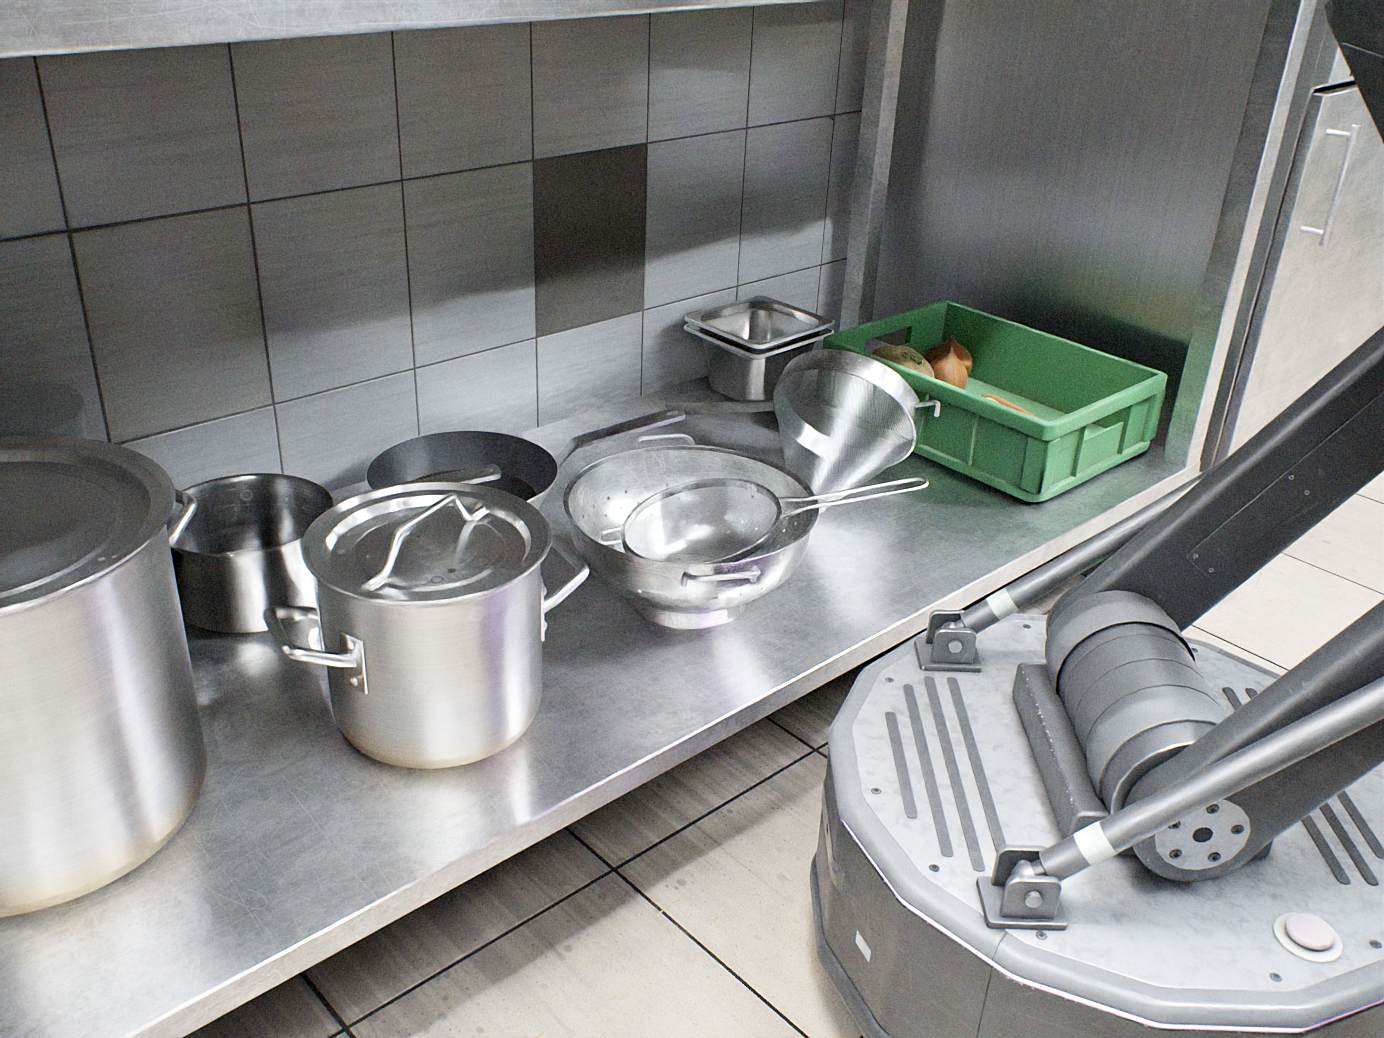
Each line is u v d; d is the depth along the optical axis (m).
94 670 0.942
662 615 1.401
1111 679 1.047
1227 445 1.860
